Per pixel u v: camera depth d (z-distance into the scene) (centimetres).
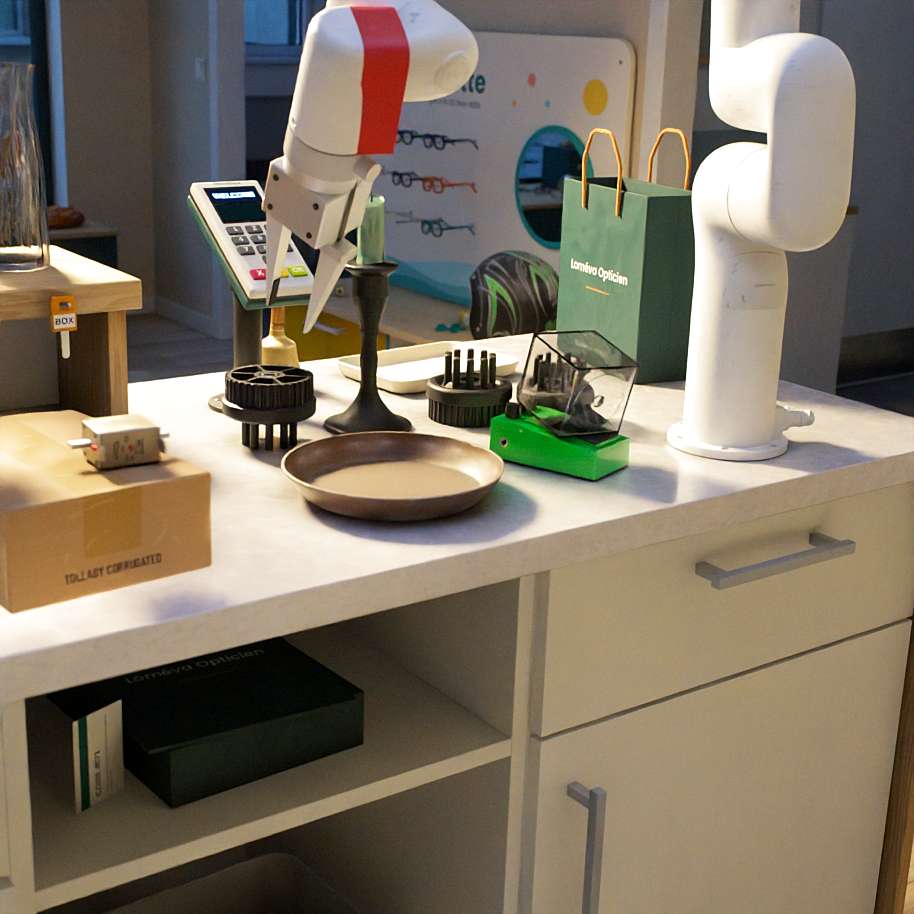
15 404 158.7
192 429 153.5
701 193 146.5
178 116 616.4
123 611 107.1
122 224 642.9
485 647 138.9
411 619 149.2
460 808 146.5
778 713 157.8
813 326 488.2
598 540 129.8
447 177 458.2
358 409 154.1
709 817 155.2
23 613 106.1
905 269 567.8
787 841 164.7
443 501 126.1
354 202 129.1
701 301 148.3
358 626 158.3
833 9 505.5
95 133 625.5
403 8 121.9
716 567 142.7
